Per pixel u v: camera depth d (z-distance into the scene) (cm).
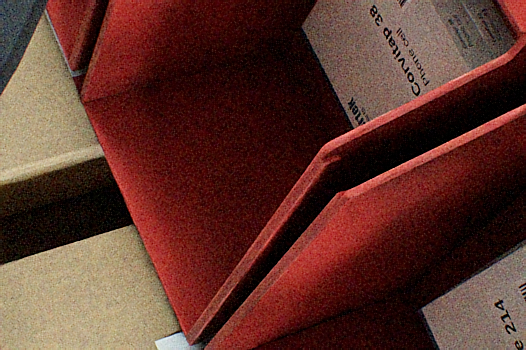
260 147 60.3
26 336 54.1
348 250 44.7
